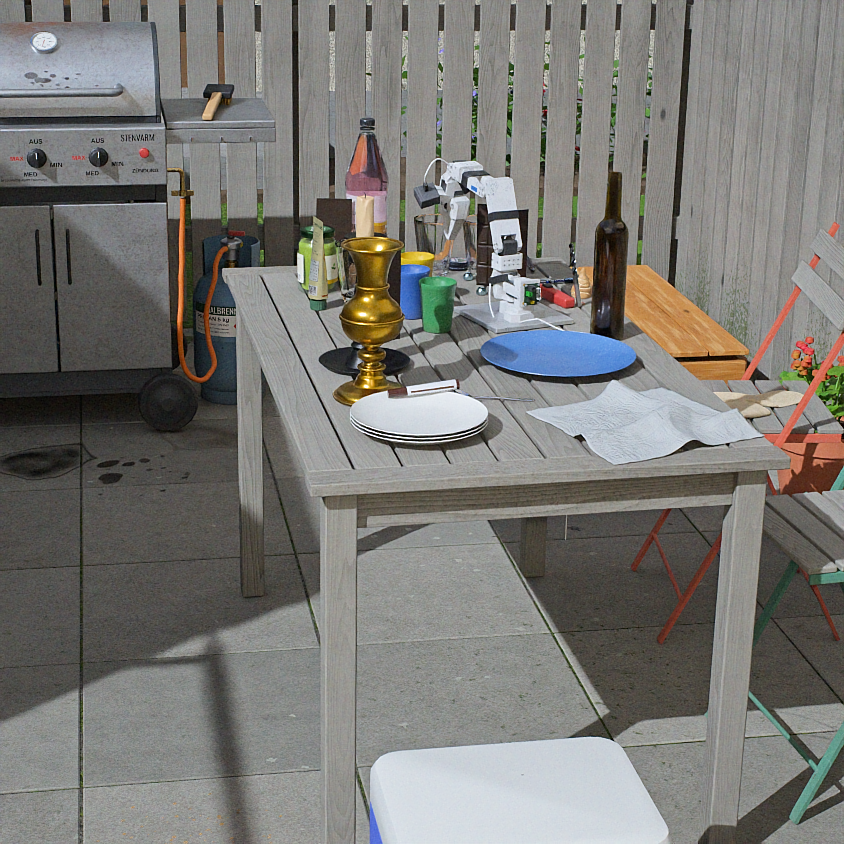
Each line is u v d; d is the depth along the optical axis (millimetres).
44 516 4427
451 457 2738
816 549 3098
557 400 3006
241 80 5689
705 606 3994
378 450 2760
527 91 5864
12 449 4875
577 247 6071
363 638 3811
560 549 4286
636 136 5979
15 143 4680
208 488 4624
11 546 4246
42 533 4324
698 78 5840
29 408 5203
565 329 3426
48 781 3236
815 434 3706
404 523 2708
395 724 3458
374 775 2484
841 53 4716
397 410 2894
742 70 5437
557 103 5895
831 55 4782
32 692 3556
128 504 4510
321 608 2749
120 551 4229
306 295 3619
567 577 4132
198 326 5209
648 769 3315
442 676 3651
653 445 2791
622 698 3576
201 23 5609
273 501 4546
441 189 3602
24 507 4481
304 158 5805
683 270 6066
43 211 4789
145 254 4876
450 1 5723
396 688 3599
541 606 3980
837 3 4737
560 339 3308
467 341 3326
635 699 3573
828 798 3229
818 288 3789
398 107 5805
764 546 4325
